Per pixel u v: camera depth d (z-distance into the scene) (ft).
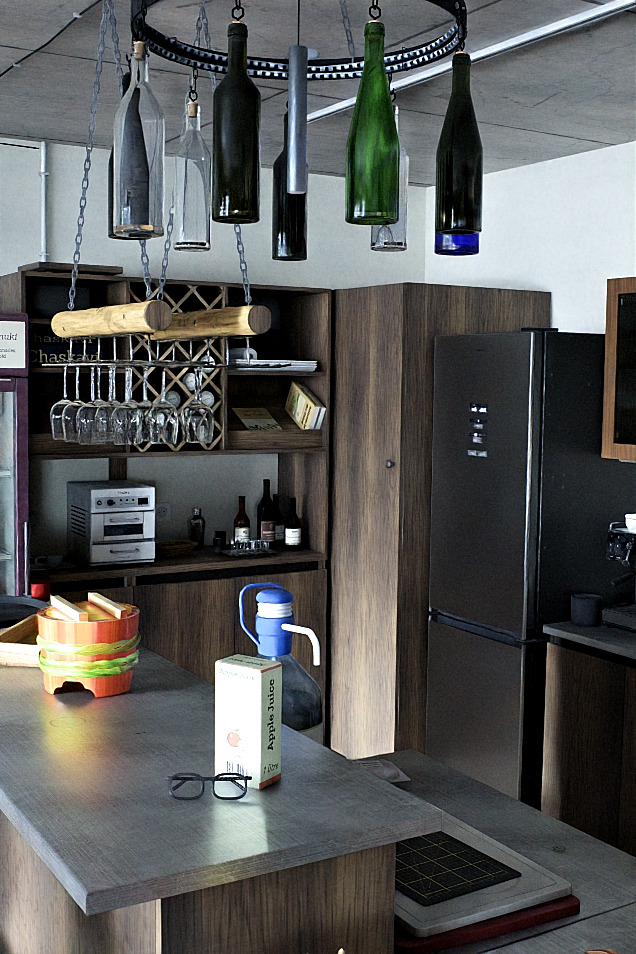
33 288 15.613
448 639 15.191
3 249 15.431
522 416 13.777
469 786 8.138
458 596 14.976
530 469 13.731
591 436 14.219
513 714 14.083
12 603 10.321
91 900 4.608
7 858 6.991
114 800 5.618
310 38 10.634
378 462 15.692
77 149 15.854
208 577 15.956
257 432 16.100
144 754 6.311
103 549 15.110
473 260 17.979
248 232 17.339
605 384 14.124
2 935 7.173
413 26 10.218
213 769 6.088
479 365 14.455
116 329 8.668
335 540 16.734
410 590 15.503
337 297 16.481
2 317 13.446
